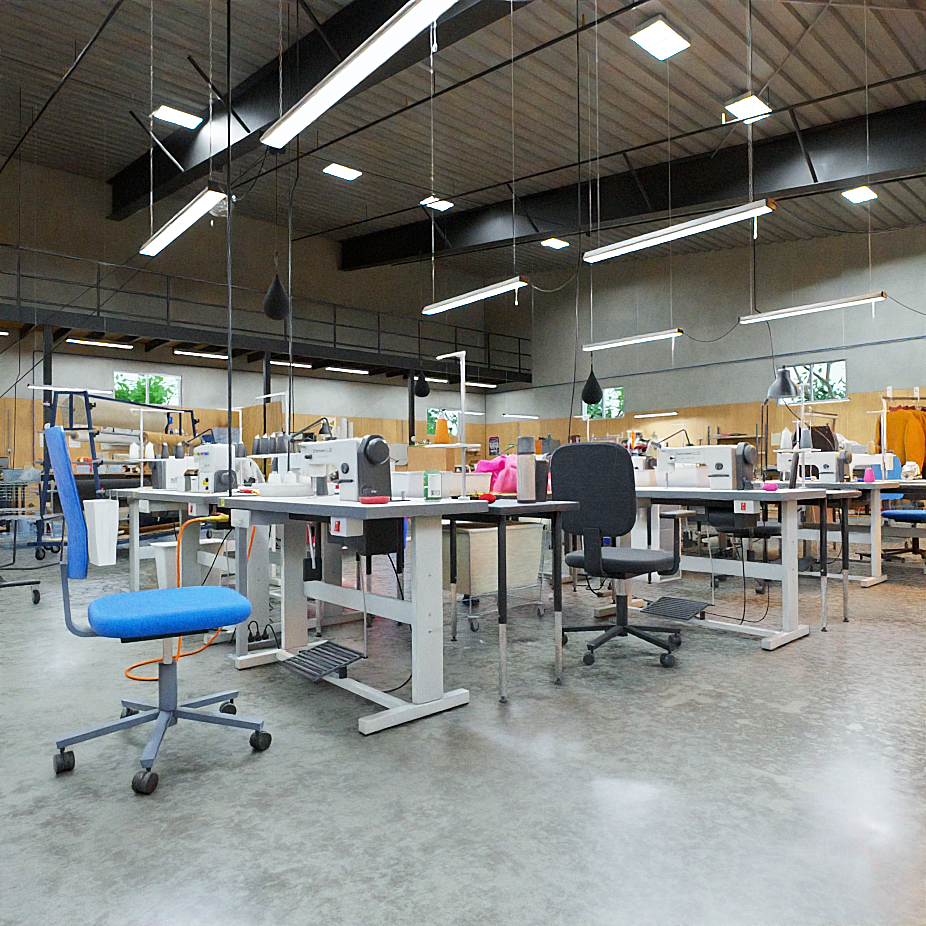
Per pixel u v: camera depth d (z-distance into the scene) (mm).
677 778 1879
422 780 1882
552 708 2446
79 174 14322
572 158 11218
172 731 2252
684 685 2692
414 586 2357
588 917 1295
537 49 7279
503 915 1303
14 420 13593
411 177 12941
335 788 1838
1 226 13481
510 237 13896
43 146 12726
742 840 1559
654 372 17625
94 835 1601
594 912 1309
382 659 3107
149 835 1601
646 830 1608
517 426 21321
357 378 19102
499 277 21929
